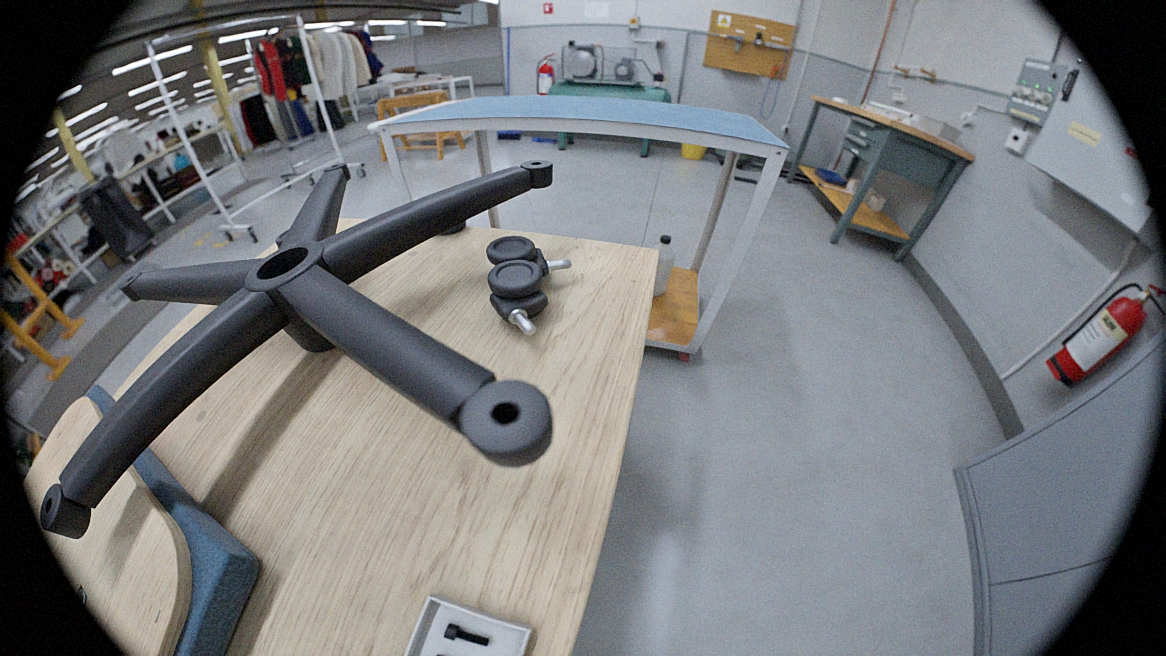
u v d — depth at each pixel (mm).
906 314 1246
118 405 100
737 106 2478
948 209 1205
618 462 210
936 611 405
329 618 120
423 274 356
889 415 864
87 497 60
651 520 683
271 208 2062
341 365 259
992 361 892
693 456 800
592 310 317
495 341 285
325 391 238
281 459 190
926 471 707
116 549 68
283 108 3517
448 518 177
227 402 218
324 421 218
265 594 119
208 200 2598
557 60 2490
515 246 318
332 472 190
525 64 2564
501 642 125
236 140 4373
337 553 151
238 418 209
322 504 172
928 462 728
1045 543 273
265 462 186
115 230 1350
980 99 805
